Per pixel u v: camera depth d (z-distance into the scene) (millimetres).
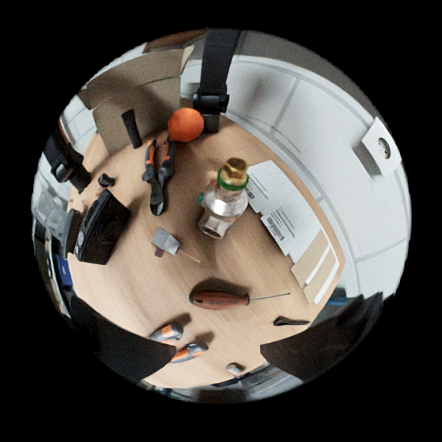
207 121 235
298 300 146
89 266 109
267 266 165
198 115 175
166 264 147
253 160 249
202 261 157
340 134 108
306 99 117
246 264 163
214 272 153
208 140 258
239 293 145
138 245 149
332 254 182
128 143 225
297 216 202
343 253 208
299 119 172
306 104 128
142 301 117
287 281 159
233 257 165
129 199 173
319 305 140
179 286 138
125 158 208
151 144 197
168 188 192
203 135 266
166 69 87
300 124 180
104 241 109
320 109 109
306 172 246
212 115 221
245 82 190
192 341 103
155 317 111
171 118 167
